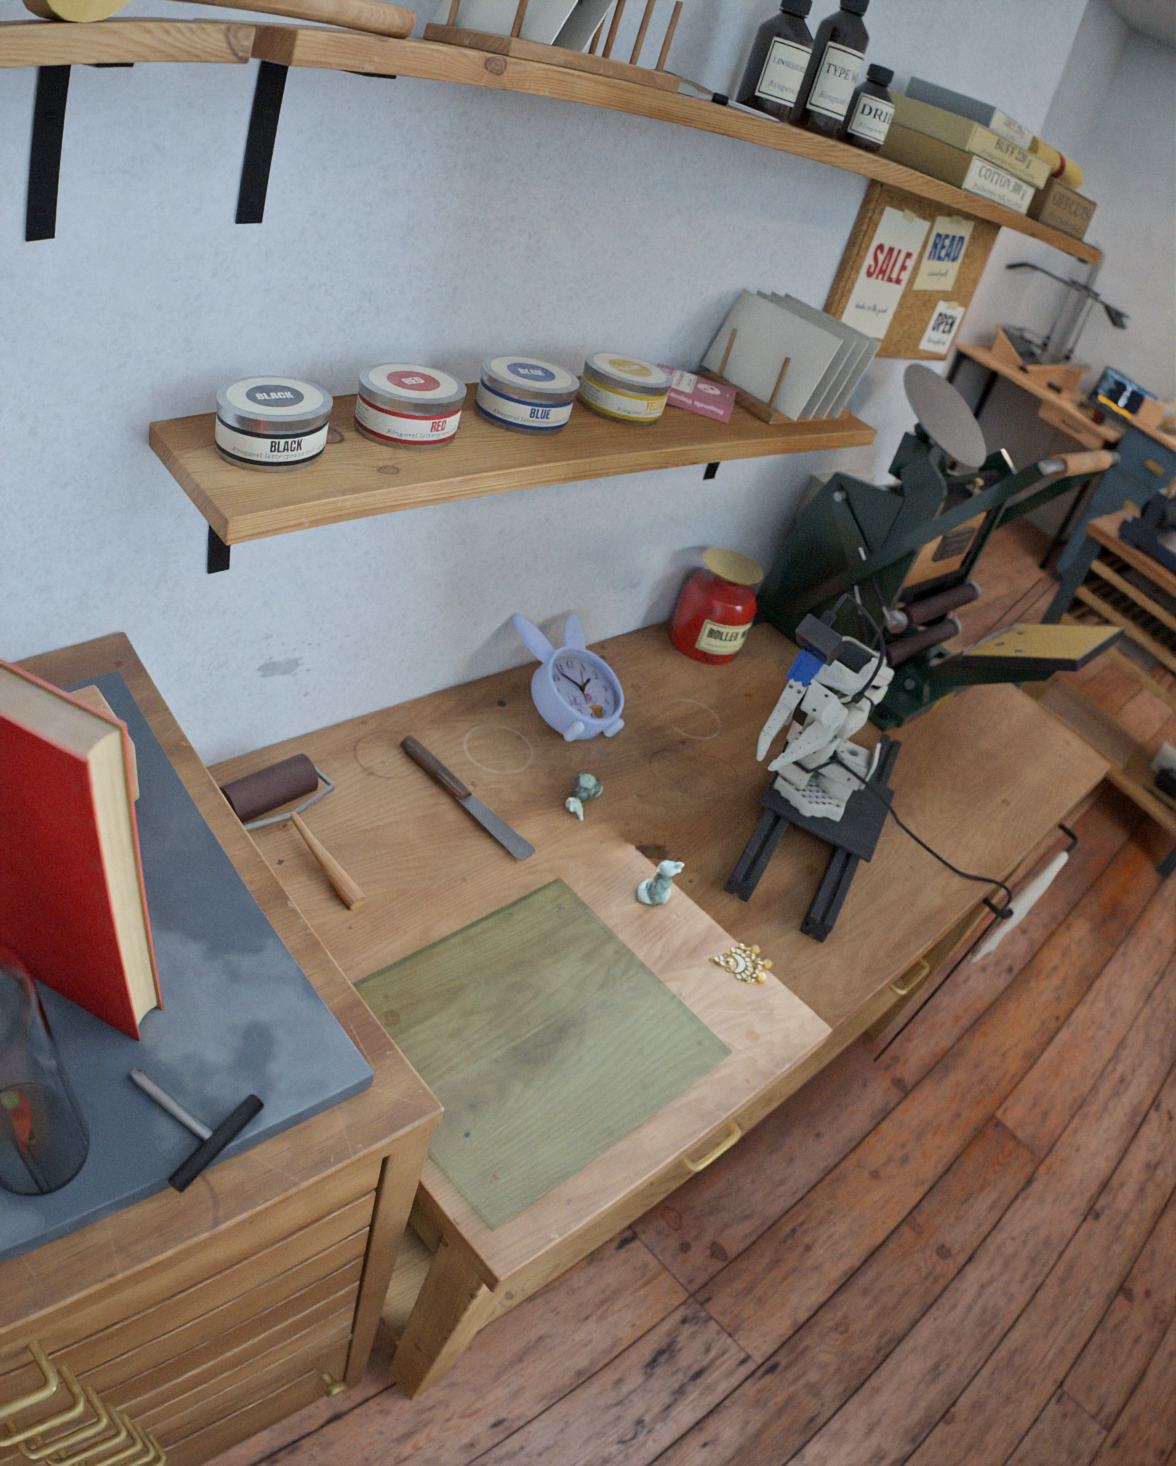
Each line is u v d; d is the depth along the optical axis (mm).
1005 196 965
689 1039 870
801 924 1018
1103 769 1442
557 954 908
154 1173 444
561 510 1098
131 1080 480
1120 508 3797
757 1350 1354
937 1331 1427
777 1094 1557
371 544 936
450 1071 783
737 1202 1569
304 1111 504
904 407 1483
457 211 740
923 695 1382
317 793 981
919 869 1136
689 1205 1545
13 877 440
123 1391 554
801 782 1084
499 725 1138
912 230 1146
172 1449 775
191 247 608
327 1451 1076
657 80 598
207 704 918
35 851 415
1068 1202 1689
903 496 1247
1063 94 3356
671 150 835
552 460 788
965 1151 1748
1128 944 2359
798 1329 1402
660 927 967
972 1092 1869
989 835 1225
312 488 658
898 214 1104
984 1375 1366
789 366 999
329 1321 774
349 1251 649
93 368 618
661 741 1194
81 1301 396
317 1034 541
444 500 728
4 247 508
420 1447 1118
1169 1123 1901
